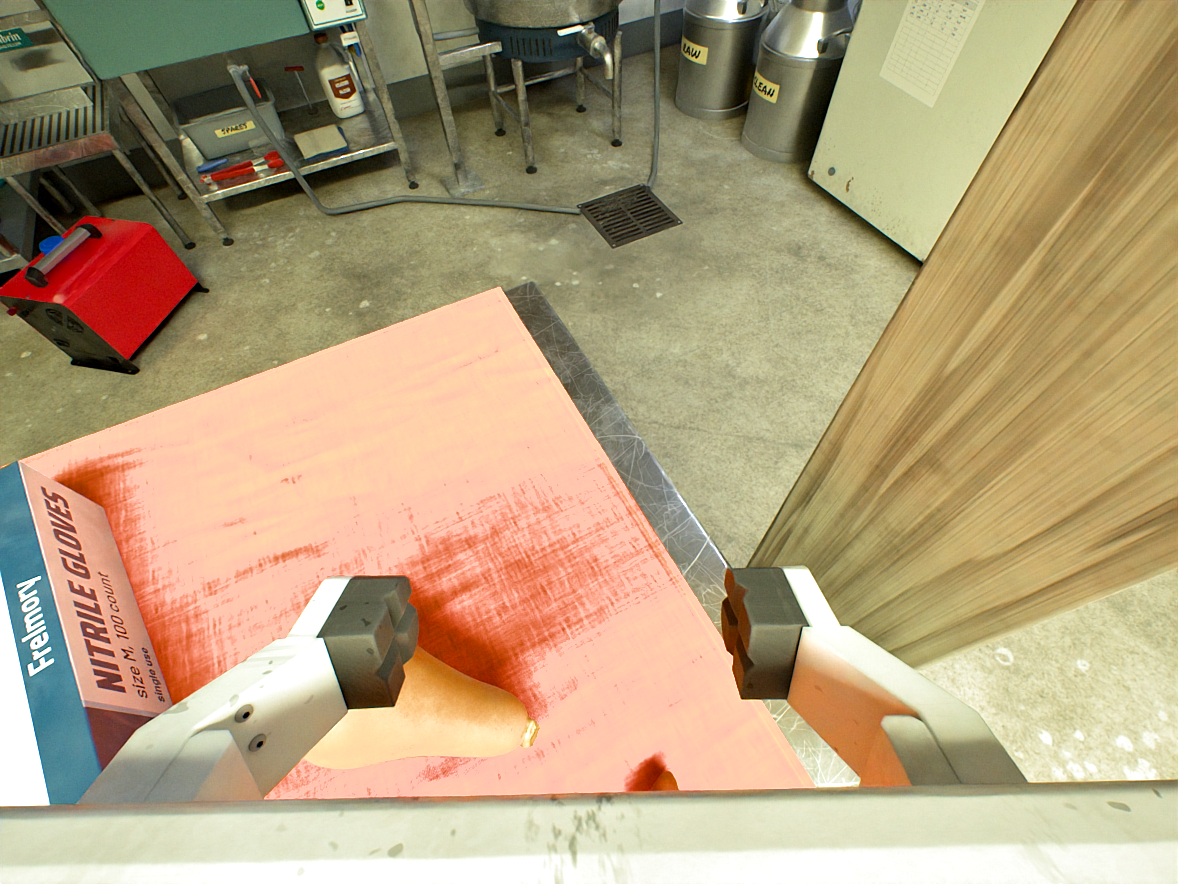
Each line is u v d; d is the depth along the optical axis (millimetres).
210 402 427
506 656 316
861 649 82
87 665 266
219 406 425
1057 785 57
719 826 53
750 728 291
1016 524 237
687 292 1783
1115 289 170
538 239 1960
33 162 1612
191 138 1894
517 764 286
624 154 2249
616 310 1748
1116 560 204
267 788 83
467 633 323
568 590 336
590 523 360
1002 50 1328
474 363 441
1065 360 192
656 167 2146
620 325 1711
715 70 2216
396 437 403
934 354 239
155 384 1637
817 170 1985
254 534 363
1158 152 148
